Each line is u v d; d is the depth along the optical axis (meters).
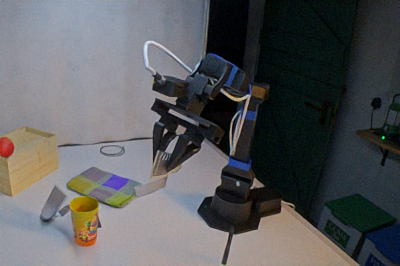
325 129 1.823
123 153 1.464
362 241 1.439
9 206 1.060
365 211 1.544
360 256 1.407
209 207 1.070
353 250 1.449
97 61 1.424
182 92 0.533
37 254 0.858
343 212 1.547
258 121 2.527
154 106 0.640
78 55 1.397
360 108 1.737
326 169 2.029
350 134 1.822
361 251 1.402
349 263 0.807
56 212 0.969
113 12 1.369
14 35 1.288
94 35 1.378
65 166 1.336
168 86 0.514
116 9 1.366
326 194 2.031
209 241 0.924
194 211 1.065
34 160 1.180
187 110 0.572
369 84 1.661
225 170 1.002
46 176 1.256
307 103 1.866
